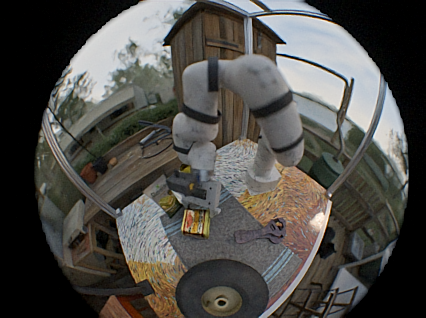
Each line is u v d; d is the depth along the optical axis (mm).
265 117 137
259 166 375
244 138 738
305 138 3542
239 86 115
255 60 81
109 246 503
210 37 249
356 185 539
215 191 313
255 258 269
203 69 140
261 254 276
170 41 357
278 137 164
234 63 100
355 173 531
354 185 566
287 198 418
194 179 245
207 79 156
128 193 477
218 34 254
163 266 243
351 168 240
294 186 458
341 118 488
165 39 314
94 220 318
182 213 387
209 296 158
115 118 2842
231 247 302
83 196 1345
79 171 1187
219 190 338
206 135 248
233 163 574
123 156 660
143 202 415
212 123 230
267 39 380
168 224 353
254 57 80
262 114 135
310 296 210
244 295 145
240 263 218
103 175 517
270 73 88
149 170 532
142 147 669
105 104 1902
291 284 179
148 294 142
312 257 227
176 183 226
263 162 352
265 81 96
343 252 528
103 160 511
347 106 367
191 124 225
